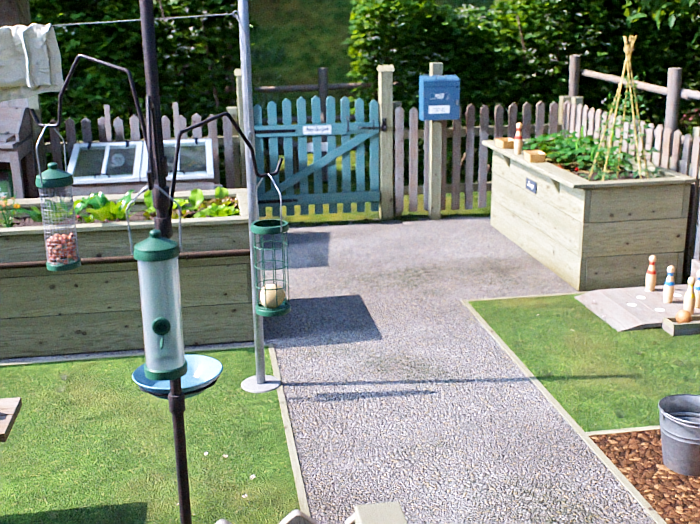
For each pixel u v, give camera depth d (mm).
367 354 4684
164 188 1725
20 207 5114
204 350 4758
